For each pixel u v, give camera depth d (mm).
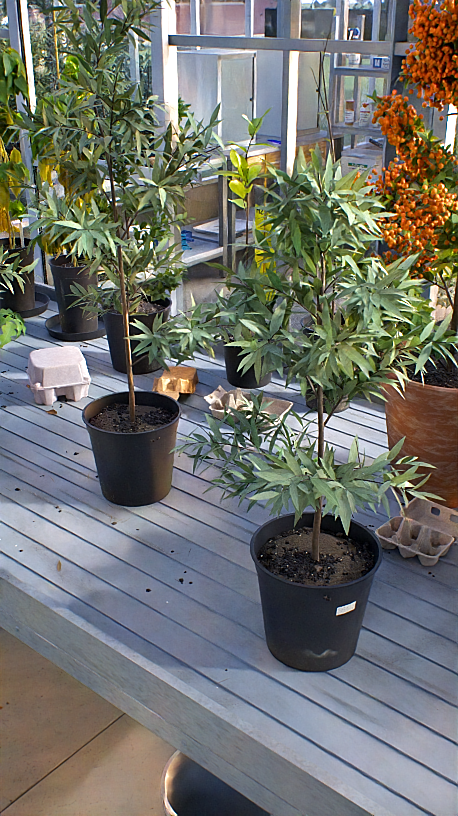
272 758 1187
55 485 1908
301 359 1145
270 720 1289
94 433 1757
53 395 2269
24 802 2052
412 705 1315
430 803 1156
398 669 1386
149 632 1468
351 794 1116
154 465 1786
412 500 1785
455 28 1447
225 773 1276
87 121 1530
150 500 1828
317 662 1366
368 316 1056
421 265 1739
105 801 2054
